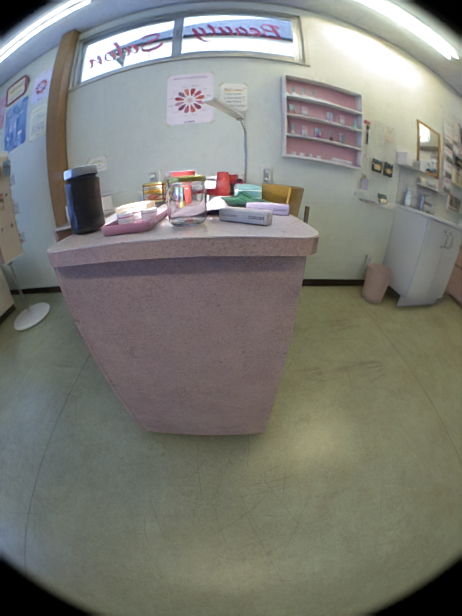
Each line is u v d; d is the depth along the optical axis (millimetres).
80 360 975
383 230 1443
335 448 614
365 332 1186
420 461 448
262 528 384
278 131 1083
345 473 516
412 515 260
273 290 357
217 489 514
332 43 605
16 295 1595
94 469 506
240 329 400
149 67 758
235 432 664
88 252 280
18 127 740
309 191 1305
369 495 412
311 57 724
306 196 1325
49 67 484
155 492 483
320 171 1224
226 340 414
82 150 1036
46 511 267
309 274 1654
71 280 330
